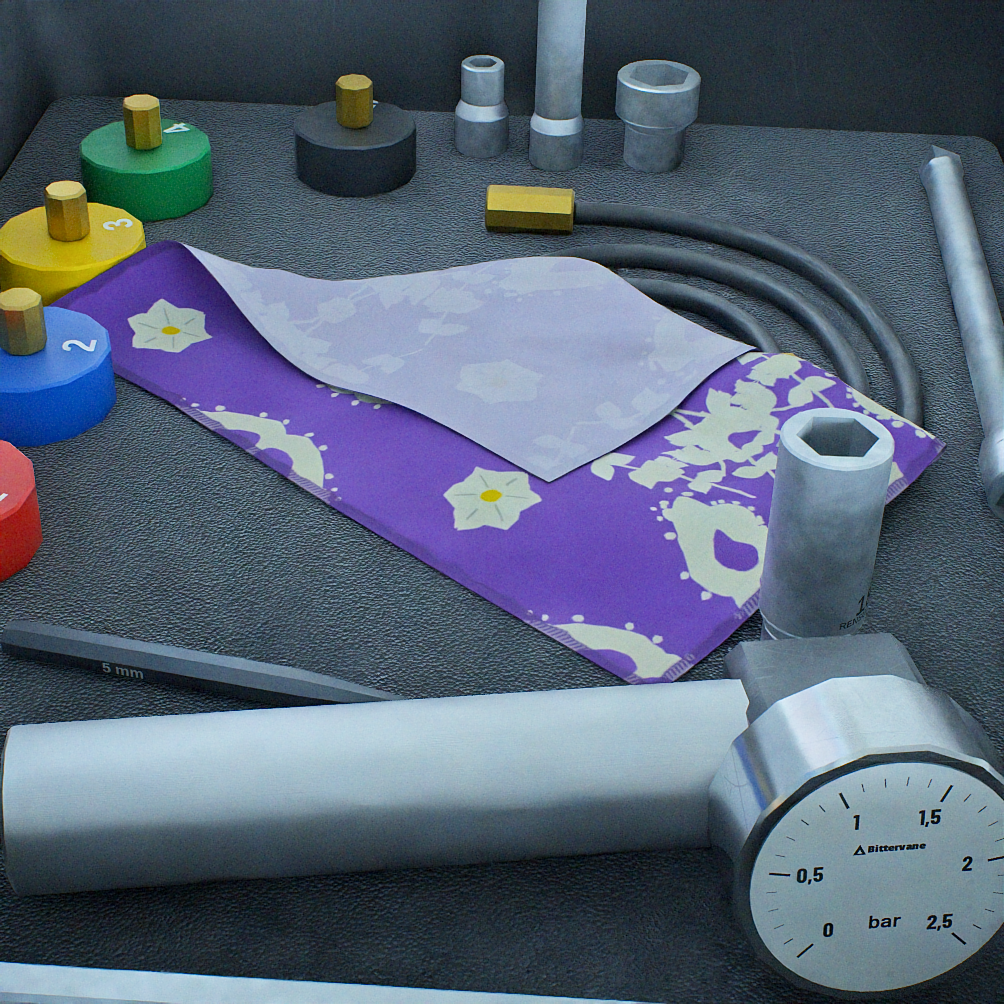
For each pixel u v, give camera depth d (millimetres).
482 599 541
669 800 427
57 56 820
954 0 790
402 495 575
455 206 751
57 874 421
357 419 611
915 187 776
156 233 725
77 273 656
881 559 562
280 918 439
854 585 486
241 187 761
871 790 391
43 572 547
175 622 529
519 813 425
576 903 446
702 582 539
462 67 775
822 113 822
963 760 390
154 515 571
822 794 390
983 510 584
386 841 425
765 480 575
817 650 450
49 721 494
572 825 428
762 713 428
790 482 473
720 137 812
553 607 535
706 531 553
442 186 766
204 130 806
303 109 827
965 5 791
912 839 397
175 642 522
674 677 513
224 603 537
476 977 426
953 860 401
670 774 427
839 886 401
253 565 552
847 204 761
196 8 812
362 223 737
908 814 394
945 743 392
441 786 423
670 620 531
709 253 722
